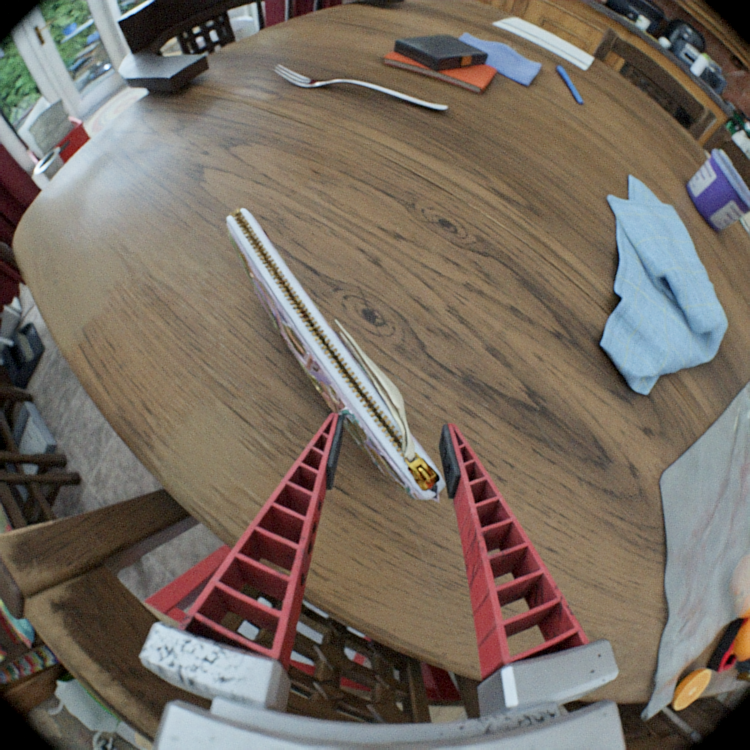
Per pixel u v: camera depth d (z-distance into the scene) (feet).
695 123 1.297
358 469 0.640
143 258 0.710
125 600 0.369
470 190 0.815
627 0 1.470
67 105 3.378
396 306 0.721
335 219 0.762
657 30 1.874
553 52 1.284
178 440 0.623
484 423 0.676
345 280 0.725
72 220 0.730
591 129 1.008
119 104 4.182
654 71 1.200
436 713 0.753
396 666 0.708
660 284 0.780
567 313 0.751
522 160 0.877
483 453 0.663
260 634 0.563
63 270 0.688
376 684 0.581
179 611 0.899
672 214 0.844
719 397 0.755
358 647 0.720
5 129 2.113
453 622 0.573
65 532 0.370
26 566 0.229
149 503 0.675
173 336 0.671
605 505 0.650
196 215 0.745
